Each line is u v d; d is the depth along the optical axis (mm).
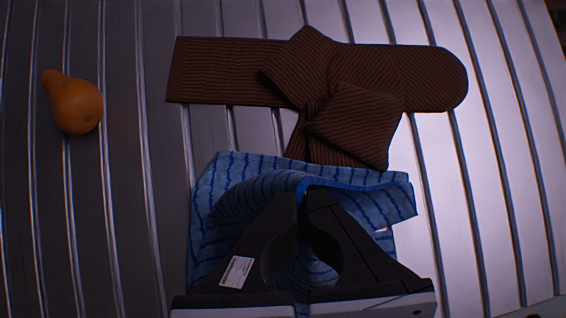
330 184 273
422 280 137
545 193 498
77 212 498
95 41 544
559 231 487
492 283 476
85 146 515
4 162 512
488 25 545
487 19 547
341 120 483
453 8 550
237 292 154
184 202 500
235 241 466
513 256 482
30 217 497
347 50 526
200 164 509
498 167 507
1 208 503
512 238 499
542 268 478
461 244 487
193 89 523
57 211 498
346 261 161
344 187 305
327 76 521
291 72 507
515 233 492
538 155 508
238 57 531
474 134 514
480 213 494
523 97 524
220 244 463
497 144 516
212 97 521
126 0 556
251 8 550
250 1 552
